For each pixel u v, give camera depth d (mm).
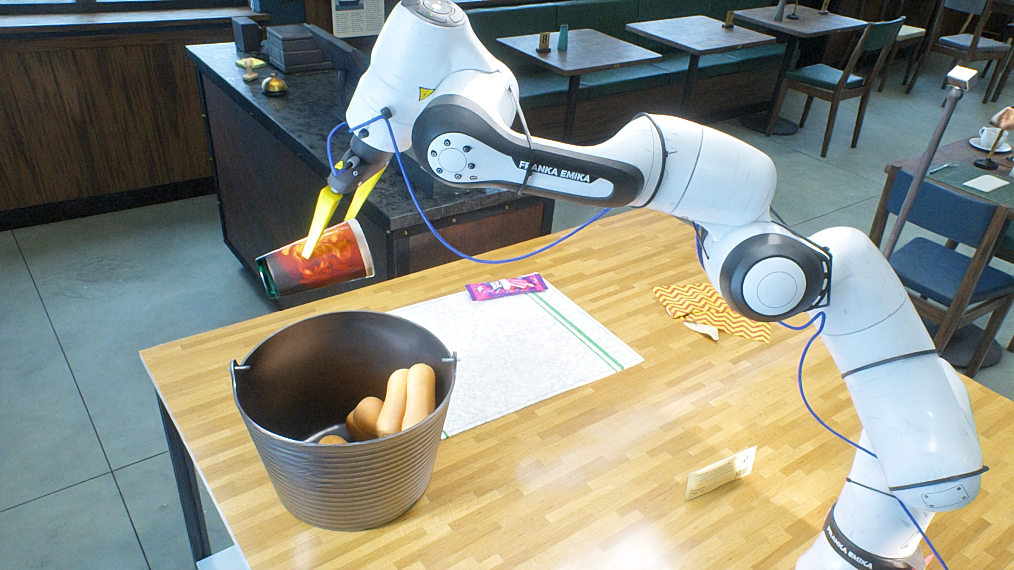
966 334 3319
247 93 2521
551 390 1514
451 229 2029
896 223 1650
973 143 3203
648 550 1207
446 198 1977
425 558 1161
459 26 817
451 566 1153
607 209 931
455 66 847
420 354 1292
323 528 1182
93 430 2492
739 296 849
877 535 1044
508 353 1607
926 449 896
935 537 1282
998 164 3003
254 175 2740
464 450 1360
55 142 3437
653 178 846
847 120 5799
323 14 3848
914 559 1064
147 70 3510
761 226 886
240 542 1162
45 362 2757
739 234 886
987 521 1323
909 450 906
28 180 3450
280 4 3717
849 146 5320
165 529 2187
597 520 1249
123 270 3297
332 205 942
